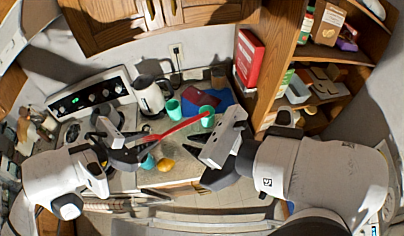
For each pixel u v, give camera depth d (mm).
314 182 124
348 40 415
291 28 311
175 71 897
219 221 1289
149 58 775
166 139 767
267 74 525
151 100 736
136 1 285
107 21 302
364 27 385
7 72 284
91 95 771
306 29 347
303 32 359
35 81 564
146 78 693
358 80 596
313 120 988
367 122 604
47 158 162
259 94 637
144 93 689
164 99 826
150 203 1197
